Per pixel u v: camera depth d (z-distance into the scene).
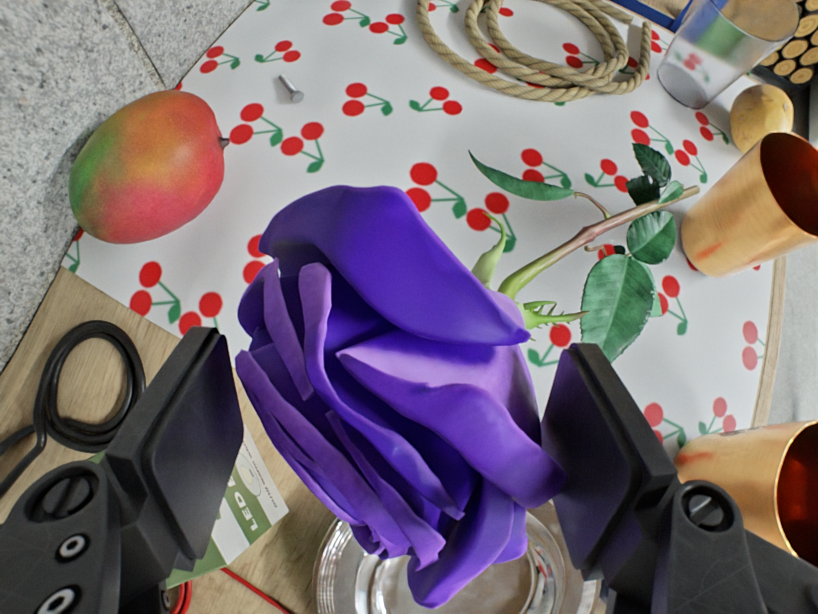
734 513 0.051
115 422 0.244
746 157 0.224
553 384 0.094
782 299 0.320
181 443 0.063
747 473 0.181
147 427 0.056
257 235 0.290
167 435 0.059
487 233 0.304
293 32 0.342
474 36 0.342
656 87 0.363
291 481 0.253
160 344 0.266
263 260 0.286
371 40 0.344
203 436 0.073
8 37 0.185
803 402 1.246
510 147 0.325
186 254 0.282
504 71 0.342
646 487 0.057
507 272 0.298
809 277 1.387
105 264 0.275
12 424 0.239
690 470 0.235
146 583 0.053
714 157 0.348
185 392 0.066
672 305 0.303
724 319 0.305
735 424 0.283
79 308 0.266
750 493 0.174
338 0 0.358
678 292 0.306
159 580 0.055
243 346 0.270
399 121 0.323
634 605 0.058
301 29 0.344
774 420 1.219
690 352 0.295
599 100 0.348
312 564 0.240
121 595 0.050
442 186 0.311
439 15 0.360
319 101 0.322
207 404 0.076
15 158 0.207
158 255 0.280
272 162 0.305
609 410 0.071
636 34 0.383
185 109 0.229
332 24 0.347
